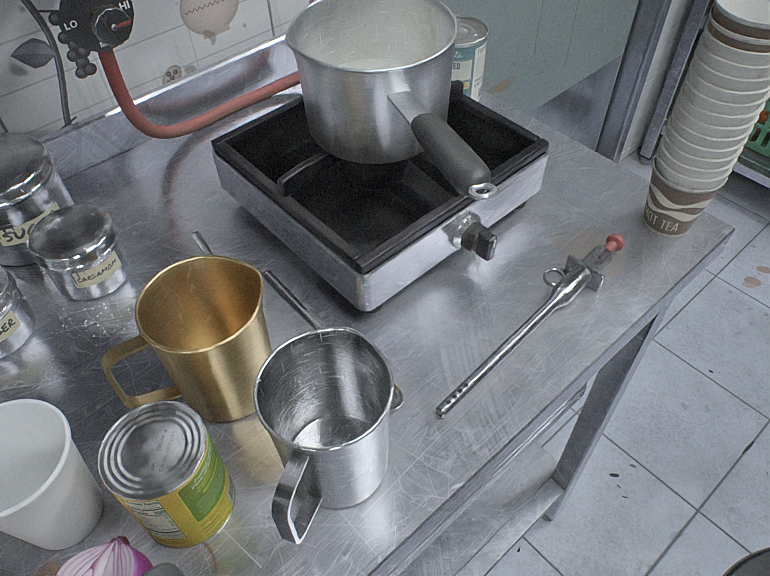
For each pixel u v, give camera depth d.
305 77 0.587
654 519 1.394
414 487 0.528
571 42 1.620
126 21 0.624
